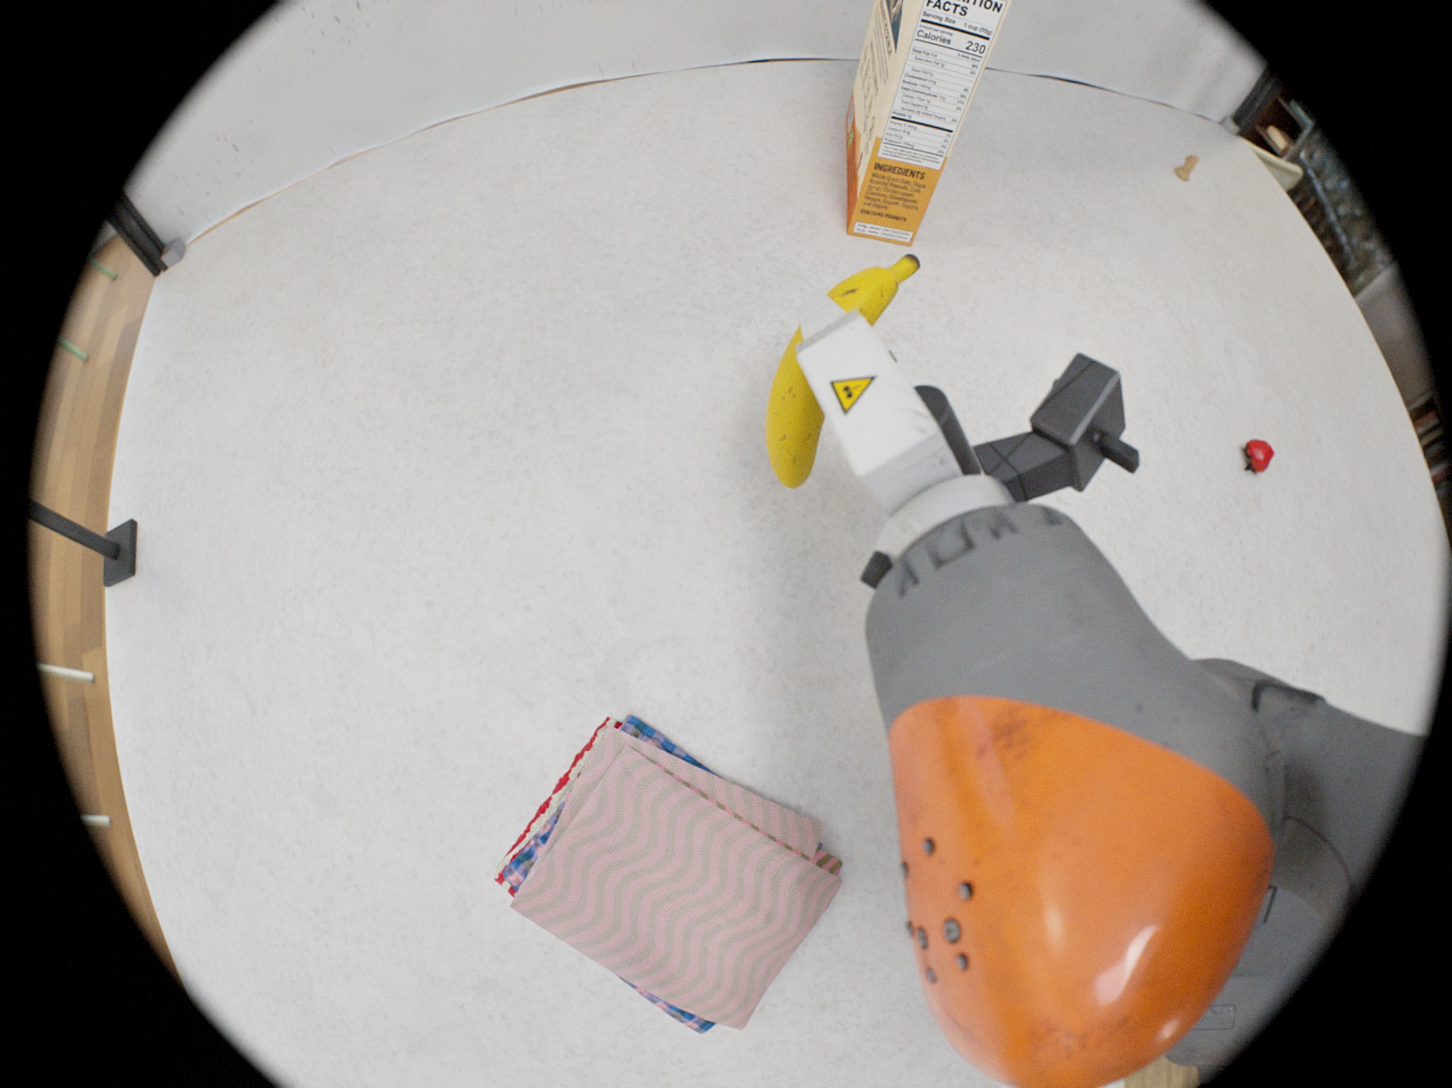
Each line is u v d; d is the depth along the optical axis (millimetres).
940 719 182
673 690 436
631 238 539
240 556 434
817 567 467
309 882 368
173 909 331
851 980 384
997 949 132
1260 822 121
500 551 454
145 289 1430
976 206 586
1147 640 169
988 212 585
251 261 521
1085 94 705
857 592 463
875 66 439
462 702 422
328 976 344
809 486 483
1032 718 159
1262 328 596
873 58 449
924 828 174
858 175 507
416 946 365
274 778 388
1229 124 752
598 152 573
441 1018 348
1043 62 676
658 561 460
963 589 194
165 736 381
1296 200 1224
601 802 381
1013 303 550
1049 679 163
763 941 364
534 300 515
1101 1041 101
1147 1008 101
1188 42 585
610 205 550
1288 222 701
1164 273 594
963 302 544
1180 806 126
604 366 500
